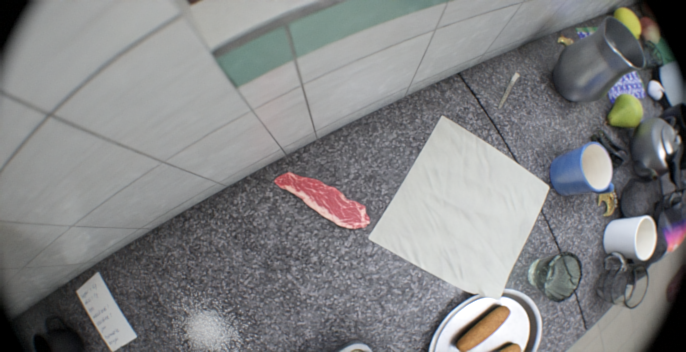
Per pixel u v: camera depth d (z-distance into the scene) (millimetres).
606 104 477
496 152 463
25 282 300
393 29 257
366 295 435
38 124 123
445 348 416
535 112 474
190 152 290
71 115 140
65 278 410
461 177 458
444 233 445
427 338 422
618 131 468
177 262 445
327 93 329
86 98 139
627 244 364
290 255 445
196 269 443
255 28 184
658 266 1207
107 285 438
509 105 476
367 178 461
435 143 466
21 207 169
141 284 439
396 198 454
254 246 448
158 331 426
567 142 465
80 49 106
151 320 429
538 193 451
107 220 315
